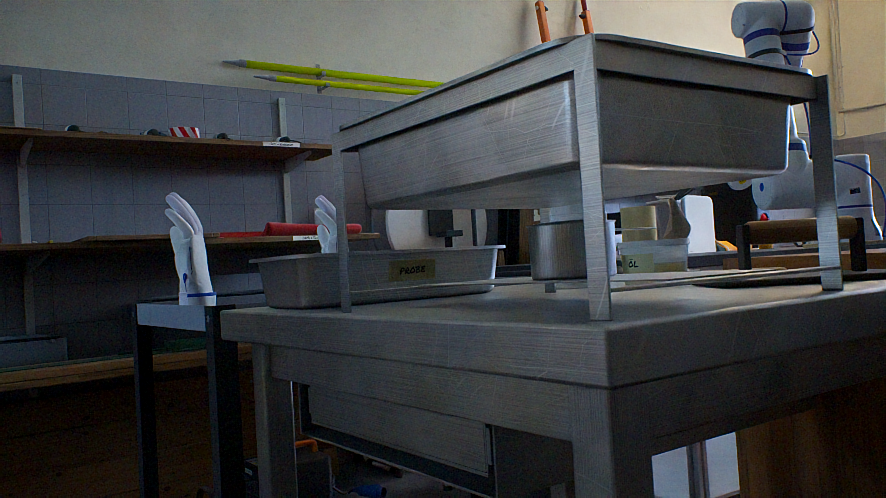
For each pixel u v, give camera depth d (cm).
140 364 146.8
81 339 291.6
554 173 54.4
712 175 62.9
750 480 154.3
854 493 128.5
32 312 281.5
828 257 65.2
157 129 312.1
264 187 337.5
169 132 305.5
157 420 298.3
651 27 501.3
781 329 55.9
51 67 291.5
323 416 94.7
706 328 50.8
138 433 145.2
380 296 93.2
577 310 59.4
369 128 71.5
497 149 58.4
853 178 246.1
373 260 92.3
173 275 312.6
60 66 293.3
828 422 133.0
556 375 48.9
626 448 50.0
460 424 70.9
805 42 266.3
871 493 125.1
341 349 73.4
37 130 258.2
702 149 58.1
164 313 128.7
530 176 56.1
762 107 62.6
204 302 137.9
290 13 350.4
